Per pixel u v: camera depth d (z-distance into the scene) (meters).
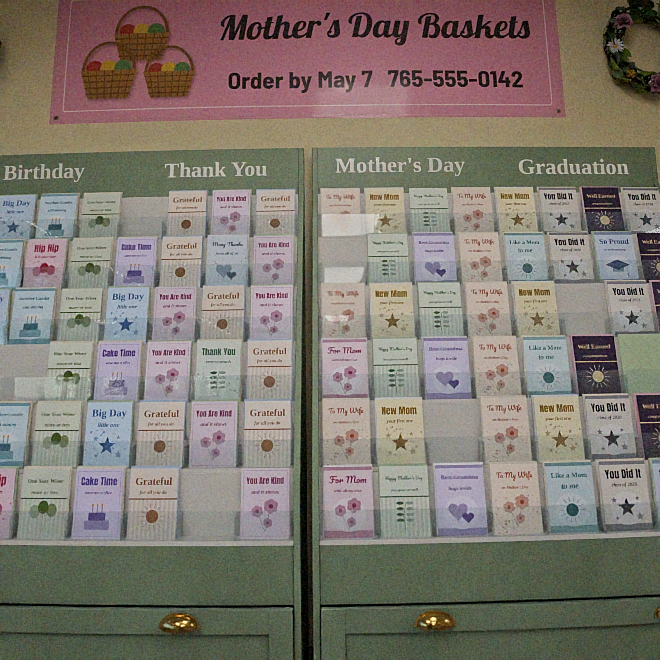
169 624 1.302
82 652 1.321
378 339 1.581
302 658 1.371
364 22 1.988
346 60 1.969
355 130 1.948
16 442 1.472
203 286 1.655
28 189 1.859
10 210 1.799
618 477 1.417
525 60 1.976
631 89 1.968
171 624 1.301
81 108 1.954
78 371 1.563
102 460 1.464
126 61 1.972
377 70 1.965
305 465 1.711
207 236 1.804
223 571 1.354
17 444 1.471
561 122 1.952
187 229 1.779
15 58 1.983
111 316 1.636
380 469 1.425
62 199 1.806
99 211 1.800
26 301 1.646
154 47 1.978
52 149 1.941
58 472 1.427
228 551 1.360
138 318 1.634
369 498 1.408
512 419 1.493
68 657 1.320
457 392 1.539
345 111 1.952
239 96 1.956
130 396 1.541
